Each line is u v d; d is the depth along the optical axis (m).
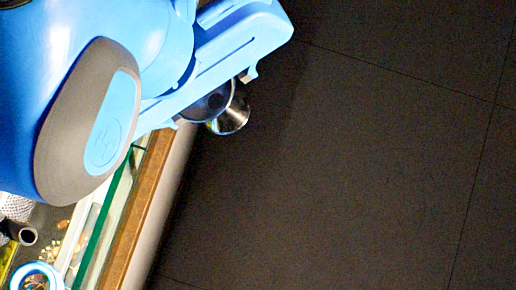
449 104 2.066
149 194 1.310
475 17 2.131
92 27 0.572
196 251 1.930
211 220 1.950
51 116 0.555
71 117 0.559
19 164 0.562
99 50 0.572
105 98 0.574
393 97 2.060
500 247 1.985
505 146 2.050
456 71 2.090
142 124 0.783
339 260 1.949
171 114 0.792
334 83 2.058
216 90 0.851
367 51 2.085
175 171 1.663
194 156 1.961
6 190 0.593
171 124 0.832
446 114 2.059
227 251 1.935
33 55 0.549
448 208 2.000
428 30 2.112
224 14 0.717
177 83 0.754
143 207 1.304
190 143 1.800
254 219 1.958
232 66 0.768
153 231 1.613
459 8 2.134
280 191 1.980
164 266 1.916
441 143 2.039
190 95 0.778
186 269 1.918
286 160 2.000
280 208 1.970
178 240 1.933
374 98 2.056
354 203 1.986
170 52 0.662
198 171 1.977
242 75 0.819
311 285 1.930
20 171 0.564
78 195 0.592
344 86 2.058
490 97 2.079
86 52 0.568
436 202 2.001
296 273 1.934
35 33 0.545
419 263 1.961
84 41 0.569
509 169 2.036
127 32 0.604
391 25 2.108
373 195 1.994
